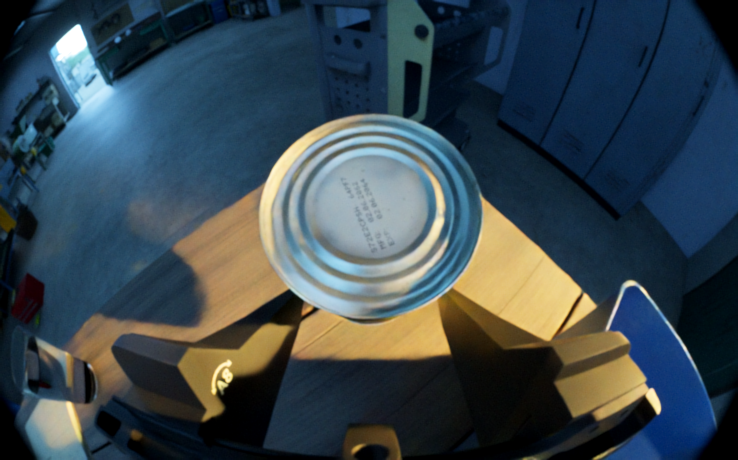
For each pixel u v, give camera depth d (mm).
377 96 765
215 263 262
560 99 1072
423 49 538
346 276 79
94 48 2808
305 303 237
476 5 796
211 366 55
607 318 109
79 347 197
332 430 177
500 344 69
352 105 873
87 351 197
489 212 279
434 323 222
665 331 97
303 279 78
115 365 194
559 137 1215
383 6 502
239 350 68
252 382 73
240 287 247
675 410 80
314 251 82
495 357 70
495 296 230
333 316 230
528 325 212
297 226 85
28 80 1538
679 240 1006
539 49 983
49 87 2306
